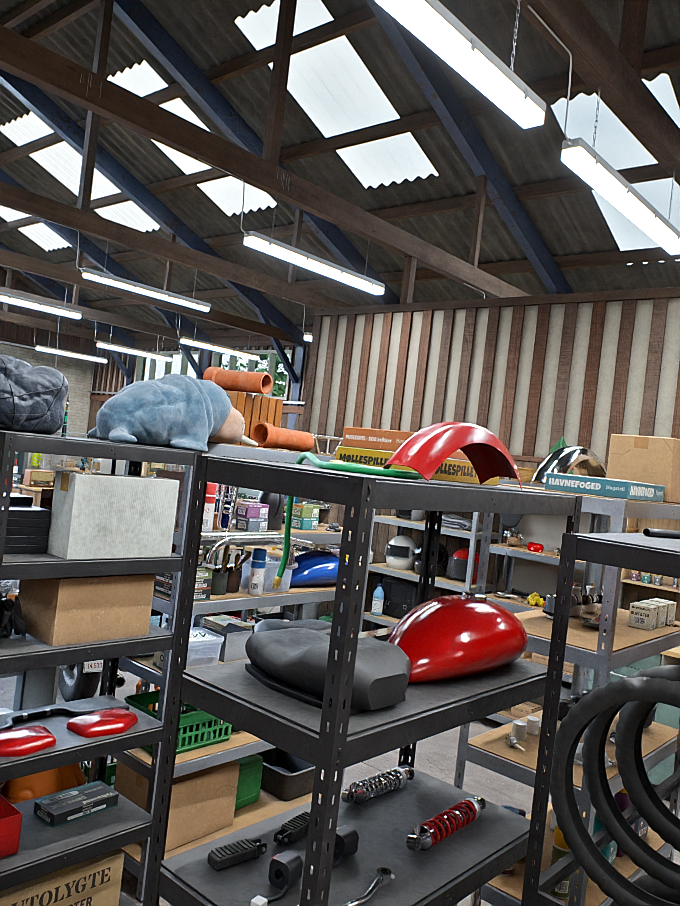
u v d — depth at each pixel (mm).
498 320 6162
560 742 1806
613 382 5515
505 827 1891
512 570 5875
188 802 3163
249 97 8317
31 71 4086
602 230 8274
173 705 1550
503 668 1878
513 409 6019
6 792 3202
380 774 1998
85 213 7172
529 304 5974
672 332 5268
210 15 7427
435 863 1681
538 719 2615
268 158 5428
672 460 2530
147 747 3121
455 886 1616
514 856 1819
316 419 7445
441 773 4536
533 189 7926
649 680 1695
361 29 6948
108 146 10210
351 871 1610
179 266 12856
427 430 1549
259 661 1542
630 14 3729
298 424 13115
